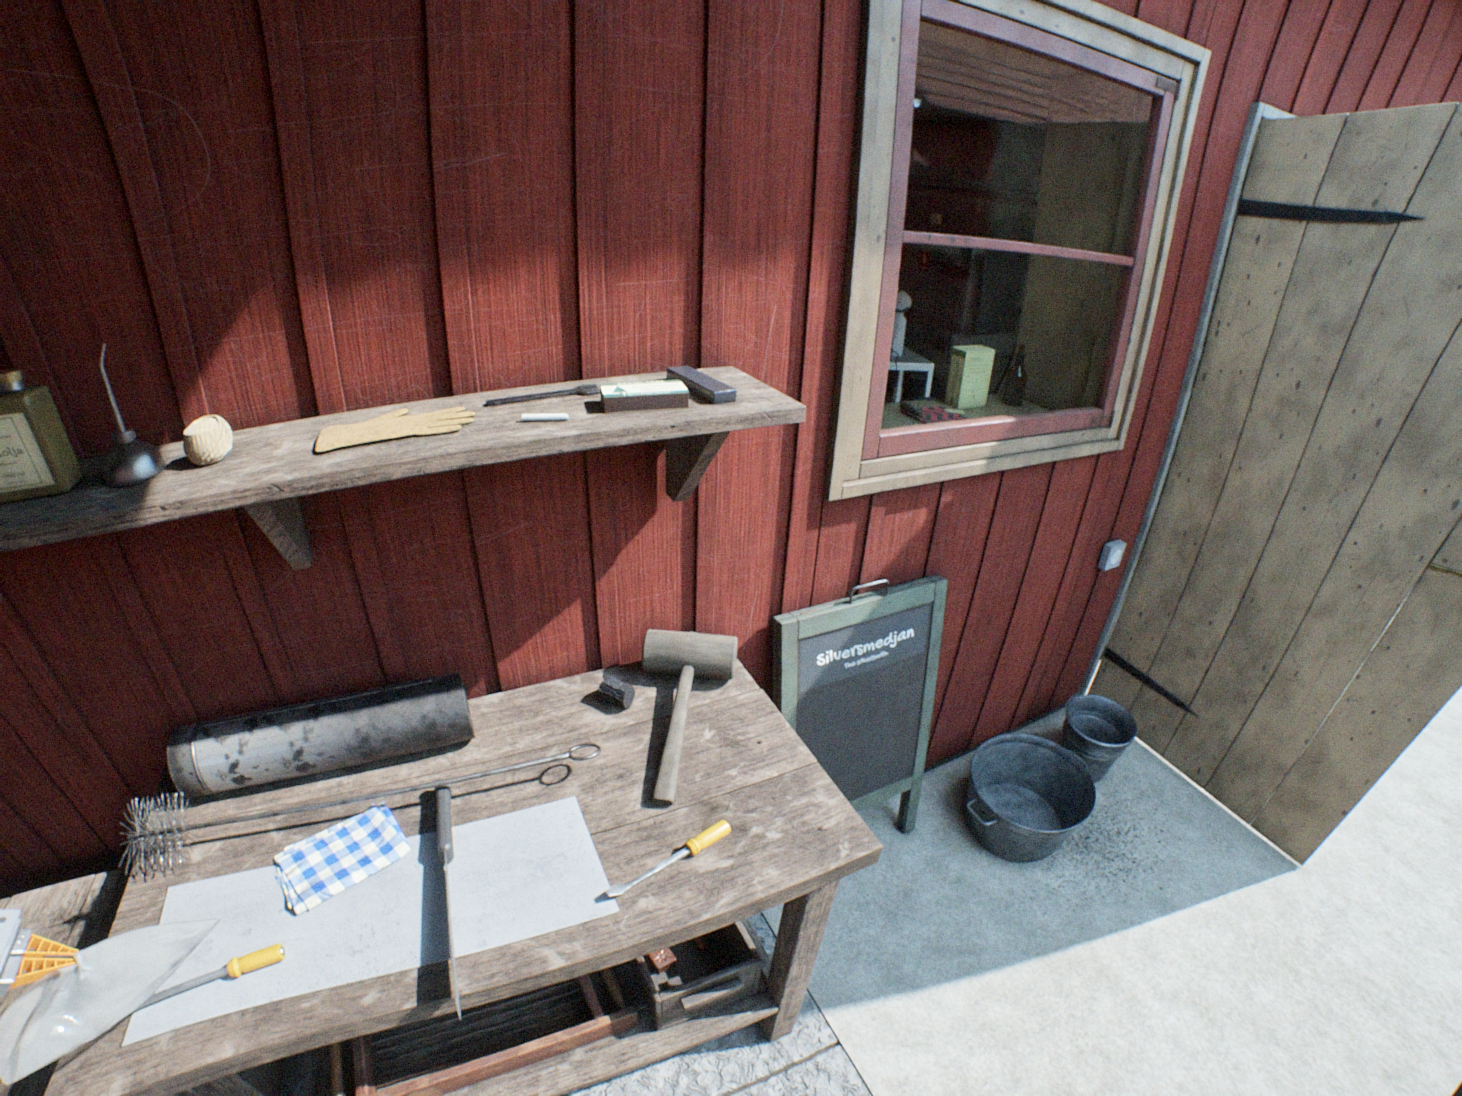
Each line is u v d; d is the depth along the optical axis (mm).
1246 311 1522
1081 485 1707
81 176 617
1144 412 1694
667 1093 1191
